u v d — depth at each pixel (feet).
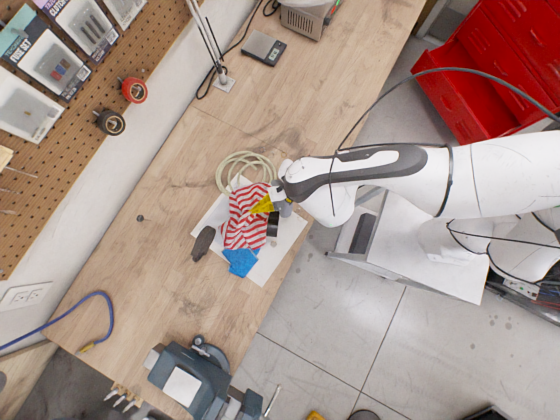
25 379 2.415
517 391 4.947
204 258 2.514
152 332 2.387
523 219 1.598
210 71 2.875
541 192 0.866
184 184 2.652
